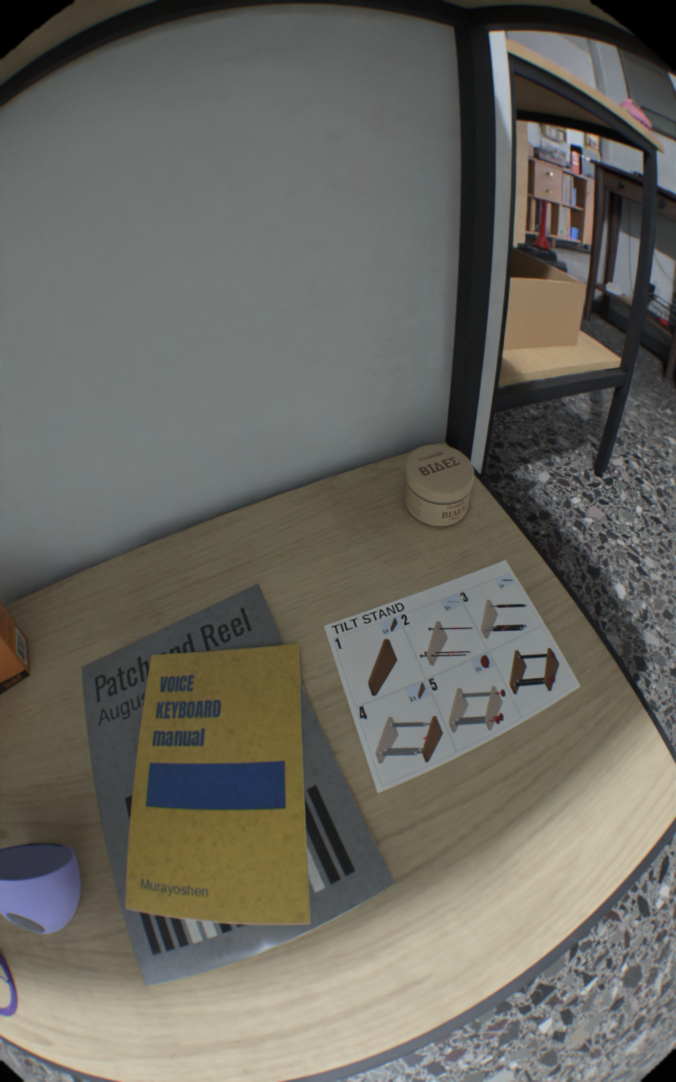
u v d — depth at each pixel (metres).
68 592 0.448
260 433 0.505
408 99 0.302
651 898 0.386
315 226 0.376
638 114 0.364
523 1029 0.318
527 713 0.330
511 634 0.381
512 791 0.291
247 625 0.402
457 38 0.222
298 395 0.494
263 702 0.348
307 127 0.302
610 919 0.392
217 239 0.349
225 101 0.257
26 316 0.302
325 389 0.503
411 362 0.523
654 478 0.990
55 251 0.280
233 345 0.426
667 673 0.629
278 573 0.447
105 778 0.307
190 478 0.502
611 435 0.902
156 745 0.324
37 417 0.369
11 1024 0.117
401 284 0.451
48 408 0.371
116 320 0.355
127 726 0.339
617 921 0.386
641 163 1.067
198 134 0.272
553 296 0.725
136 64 0.189
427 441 0.615
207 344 0.414
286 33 0.219
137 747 0.327
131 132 0.241
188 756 0.319
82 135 0.217
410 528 0.476
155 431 0.447
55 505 0.439
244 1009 0.200
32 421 0.369
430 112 0.317
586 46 1.516
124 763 0.317
